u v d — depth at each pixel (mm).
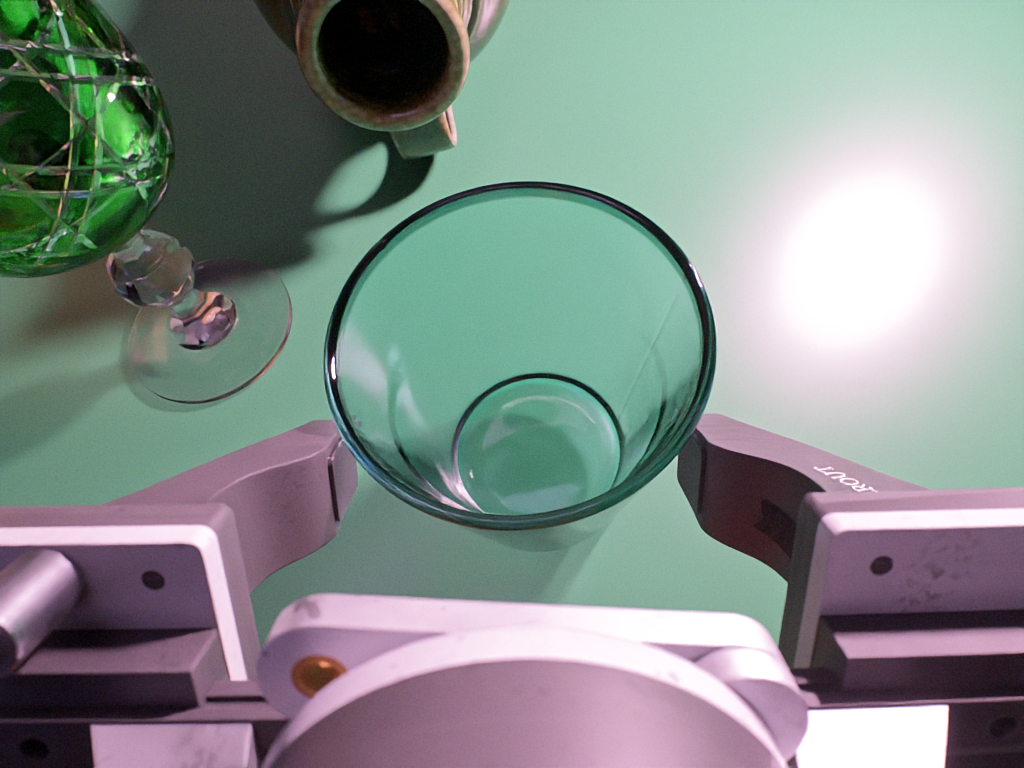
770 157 276
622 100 296
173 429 247
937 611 86
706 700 56
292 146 302
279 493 129
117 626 85
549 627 58
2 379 263
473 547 219
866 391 230
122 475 241
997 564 84
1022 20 297
